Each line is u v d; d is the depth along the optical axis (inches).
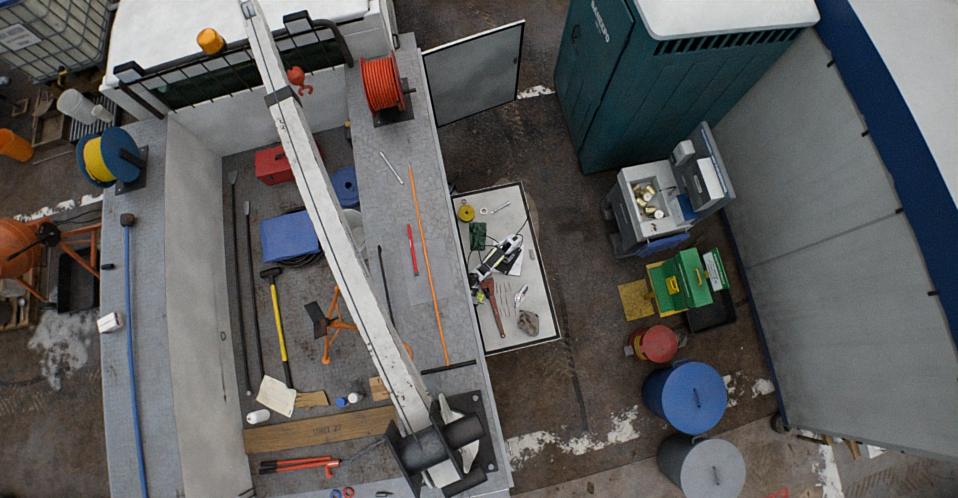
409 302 94.64
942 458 80.24
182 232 106.36
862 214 95.60
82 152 89.39
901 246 86.15
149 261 96.33
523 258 119.60
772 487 138.78
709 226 165.45
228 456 102.38
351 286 69.47
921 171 77.61
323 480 109.95
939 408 80.47
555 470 141.81
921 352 83.90
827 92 98.64
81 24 151.92
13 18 129.17
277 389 116.37
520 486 140.32
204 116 113.27
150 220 99.17
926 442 84.22
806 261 119.16
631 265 161.22
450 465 67.48
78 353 149.13
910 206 81.60
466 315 94.01
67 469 136.83
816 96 102.57
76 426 141.44
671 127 140.20
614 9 103.81
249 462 110.61
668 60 100.13
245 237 128.24
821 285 114.27
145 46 96.83
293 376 117.50
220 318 116.53
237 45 91.38
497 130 175.44
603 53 118.24
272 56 73.18
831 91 97.31
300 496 110.61
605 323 155.54
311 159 71.17
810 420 125.87
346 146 136.37
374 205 100.43
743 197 145.49
